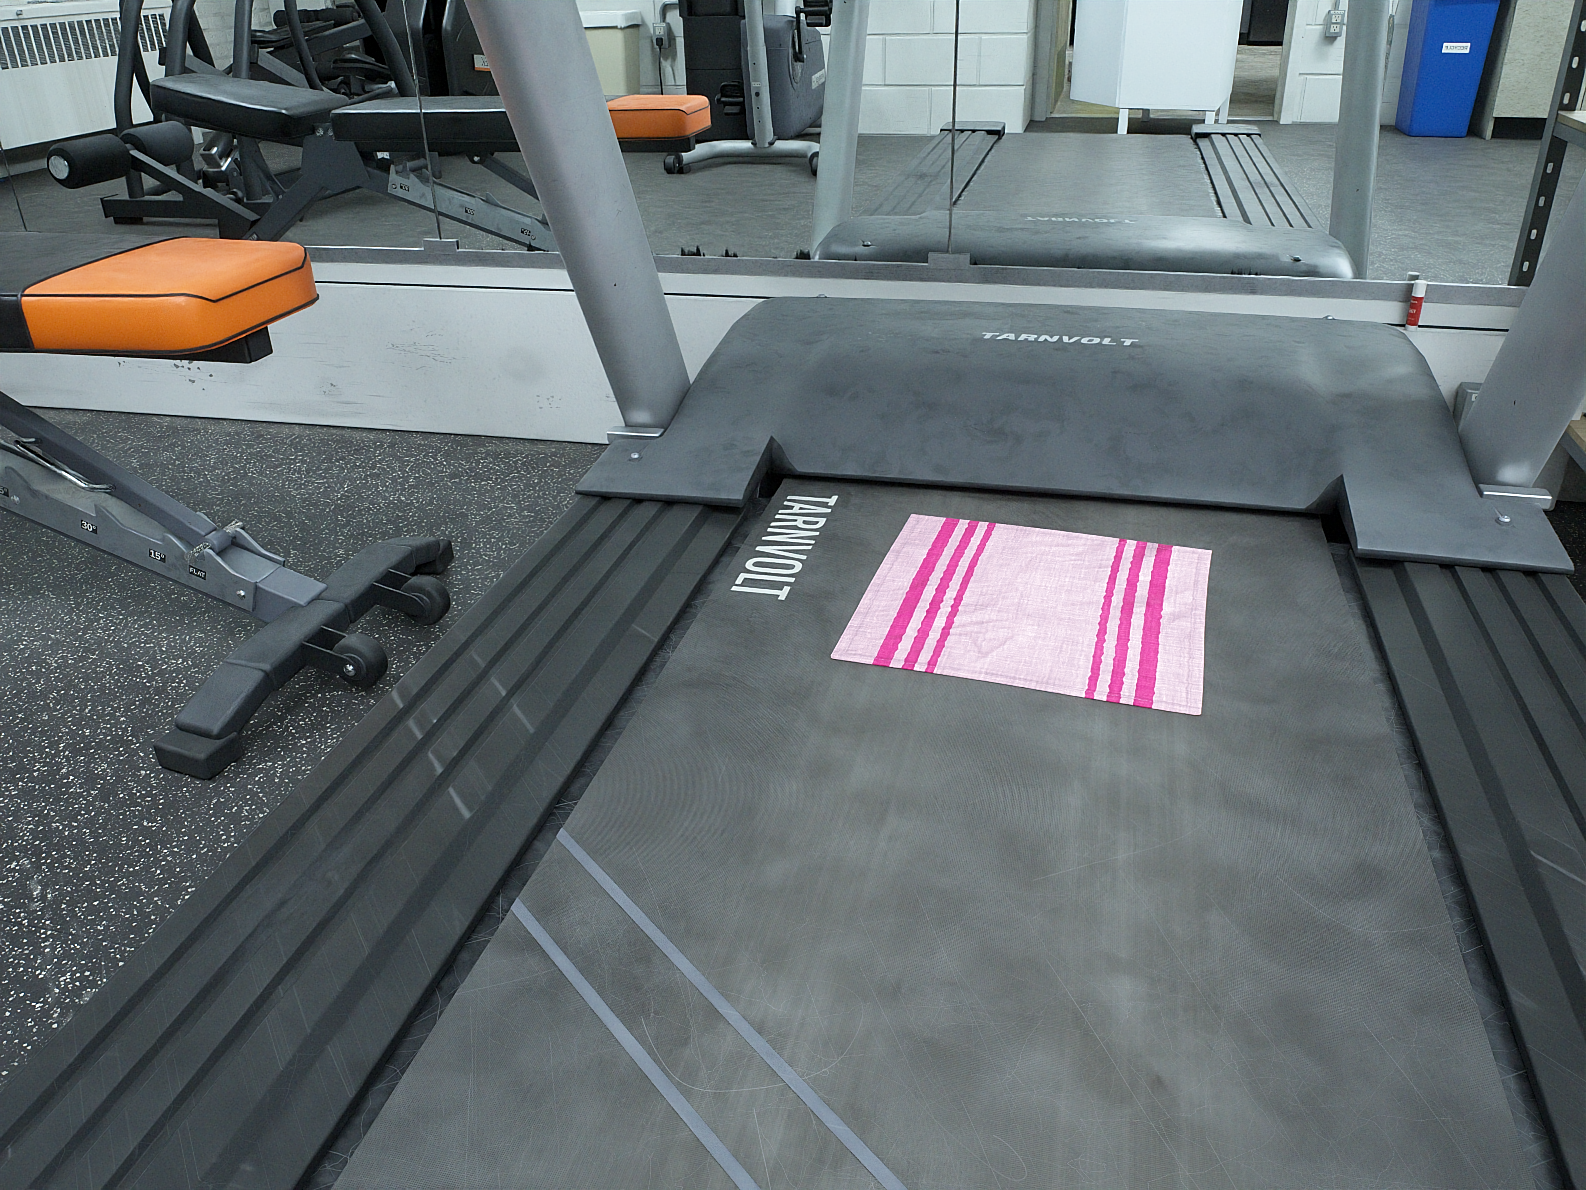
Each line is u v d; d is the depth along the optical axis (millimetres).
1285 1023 649
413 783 830
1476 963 688
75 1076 620
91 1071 616
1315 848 774
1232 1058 629
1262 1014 655
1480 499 1136
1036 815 812
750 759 876
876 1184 570
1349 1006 658
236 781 1206
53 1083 611
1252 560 1136
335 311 2014
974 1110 606
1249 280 1674
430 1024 669
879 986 681
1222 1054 632
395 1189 573
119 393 2205
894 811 819
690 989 682
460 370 2009
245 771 1221
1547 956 674
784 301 1630
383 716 905
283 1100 608
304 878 750
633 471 1274
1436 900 728
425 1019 672
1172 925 717
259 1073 613
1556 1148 572
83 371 2202
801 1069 631
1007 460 1289
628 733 909
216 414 2173
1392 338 1417
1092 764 860
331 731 1281
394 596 1434
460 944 715
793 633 1036
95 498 1418
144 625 1498
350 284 2011
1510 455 1154
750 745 891
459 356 1997
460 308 1955
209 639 1463
